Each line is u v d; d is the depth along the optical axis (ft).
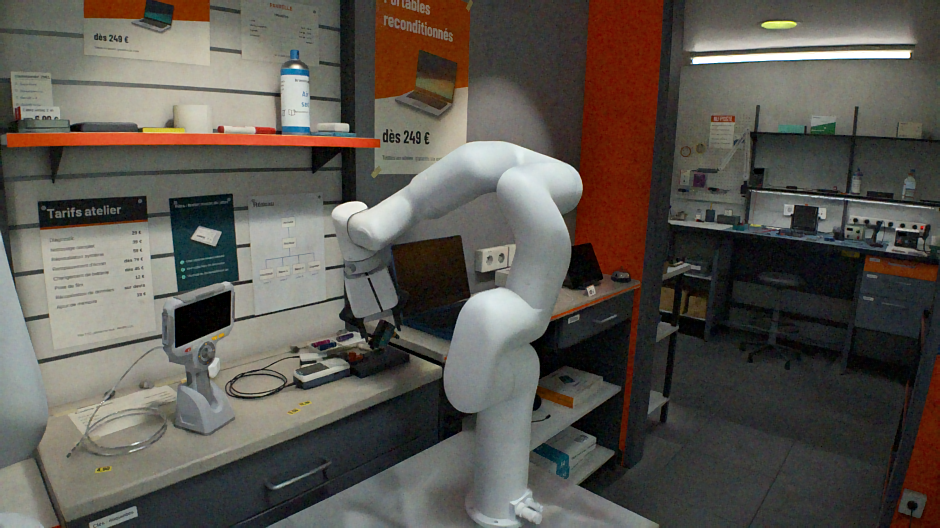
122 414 3.286
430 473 3.425
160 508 2.760
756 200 14.011
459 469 3.478
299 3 4.212
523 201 2.410
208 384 3.216
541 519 2.886
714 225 13.667
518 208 2.434
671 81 6.951
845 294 12.687
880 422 9.275
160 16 3.457
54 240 3.200
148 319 3.724
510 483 2.910
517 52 6.485
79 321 3.378
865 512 6.753
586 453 7.502
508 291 2.618
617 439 7.850
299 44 4.270
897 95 11.419
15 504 2.759
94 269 3.408
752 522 6.712
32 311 3.158
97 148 3.316
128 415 3.262
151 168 3.595
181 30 3.579
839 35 9.788
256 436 3.141
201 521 2.952
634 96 7.241
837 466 7.923
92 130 2.847
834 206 12.719
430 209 2.955
